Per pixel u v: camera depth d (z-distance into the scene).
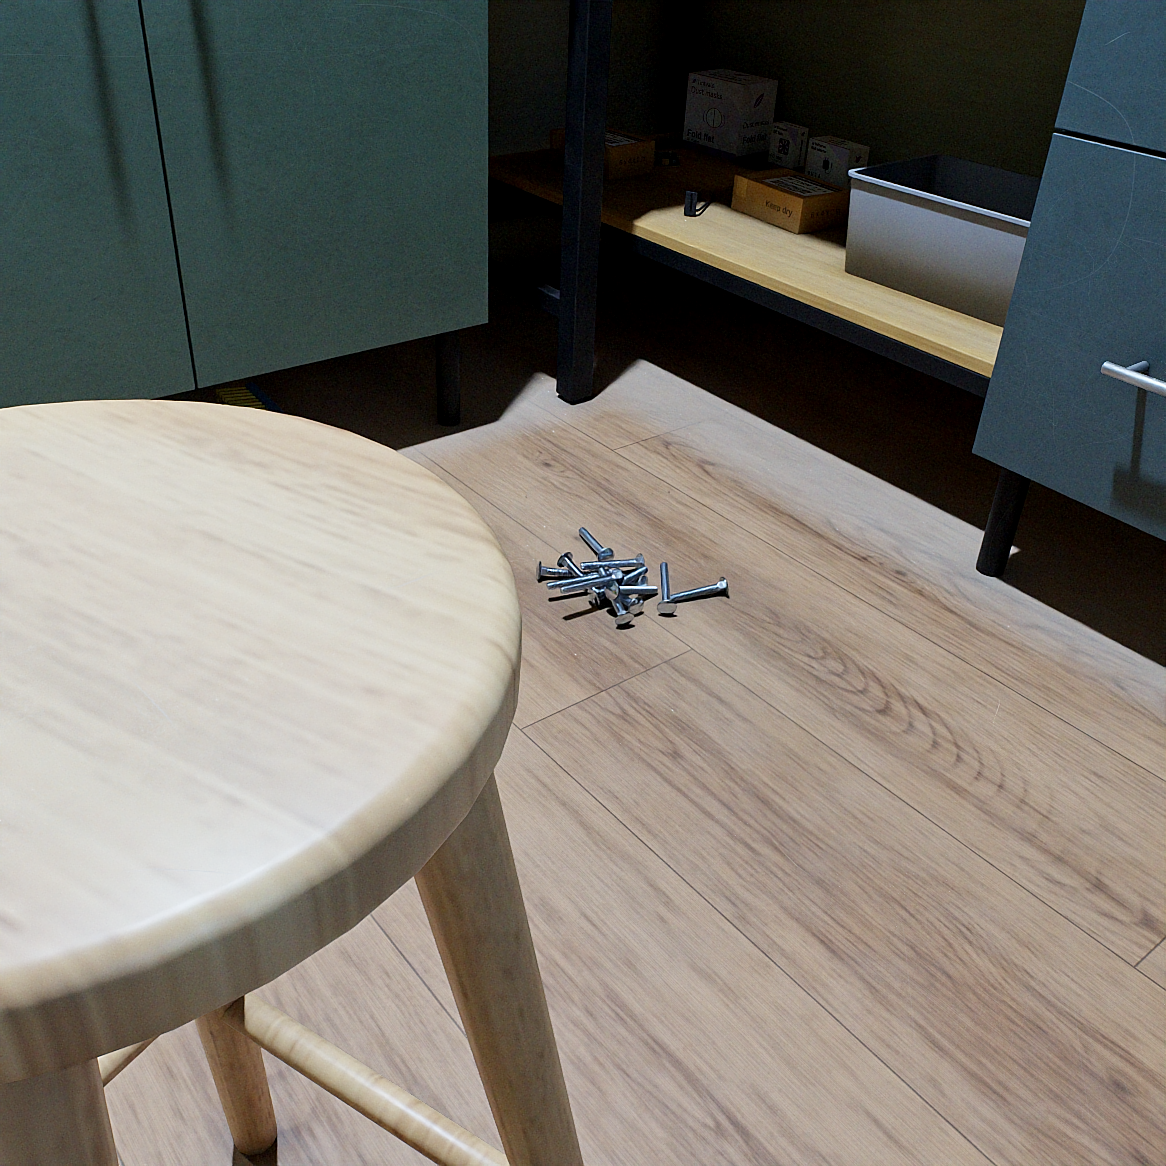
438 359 1.593
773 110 2.058
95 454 0.370
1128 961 0.903
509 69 2.022
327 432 0.387
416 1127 0.557
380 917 0.904
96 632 0.293
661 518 1.452
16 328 1.172
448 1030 0.822
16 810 0.239
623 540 1.402
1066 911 0.942
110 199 1.173
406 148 1.354
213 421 0.391
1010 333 1.199
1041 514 1.508
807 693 1.168
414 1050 0.808
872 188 1.467
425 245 1.430
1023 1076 0.813
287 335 1.367
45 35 1.071
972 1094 0.800
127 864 0.226
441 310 1.489
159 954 0.212
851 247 1.527
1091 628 1.290
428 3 1.290
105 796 0.243
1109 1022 0.855
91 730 0.261
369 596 0.310
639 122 2.255
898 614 1.296
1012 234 1.343
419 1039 0.815
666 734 1.104
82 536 0.331
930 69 1.864
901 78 1.910
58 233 1.156
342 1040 0.812
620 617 1.236
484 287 1.515
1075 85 1.068
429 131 1.363
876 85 1.952
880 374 1.882
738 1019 0.842
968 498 1.536
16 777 0.247
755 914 0.924
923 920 0.927
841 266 1.572
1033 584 1.362
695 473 1.559
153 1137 0.746
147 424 0.388
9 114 1.082
